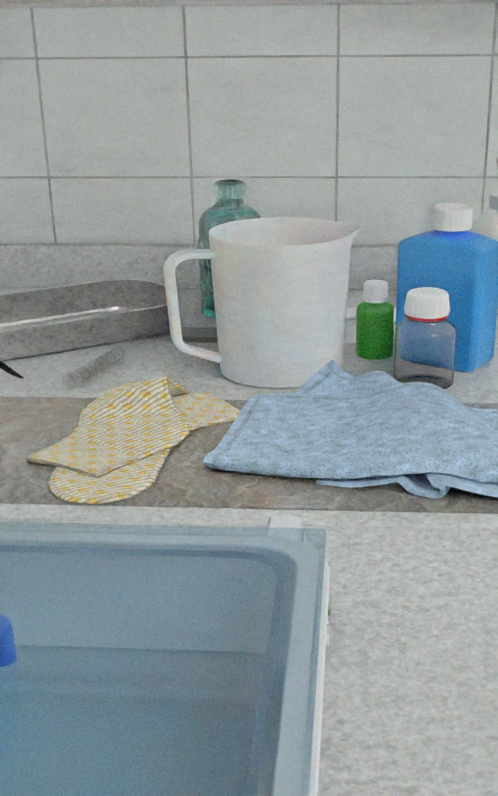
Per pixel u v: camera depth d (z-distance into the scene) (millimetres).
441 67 1236
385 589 713
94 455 888
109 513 815
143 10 1231
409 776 551
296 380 1040
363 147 1281
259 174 1303
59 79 1271
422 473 856
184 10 1228
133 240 1349
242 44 1240
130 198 1327
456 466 825
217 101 1269
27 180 1326
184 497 835
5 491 848
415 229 1320
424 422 886
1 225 1353
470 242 1026
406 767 557
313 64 1244
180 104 1274
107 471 863
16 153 1312
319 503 823
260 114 1273
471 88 1244
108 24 1240
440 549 760
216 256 1013
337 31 1227
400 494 835
